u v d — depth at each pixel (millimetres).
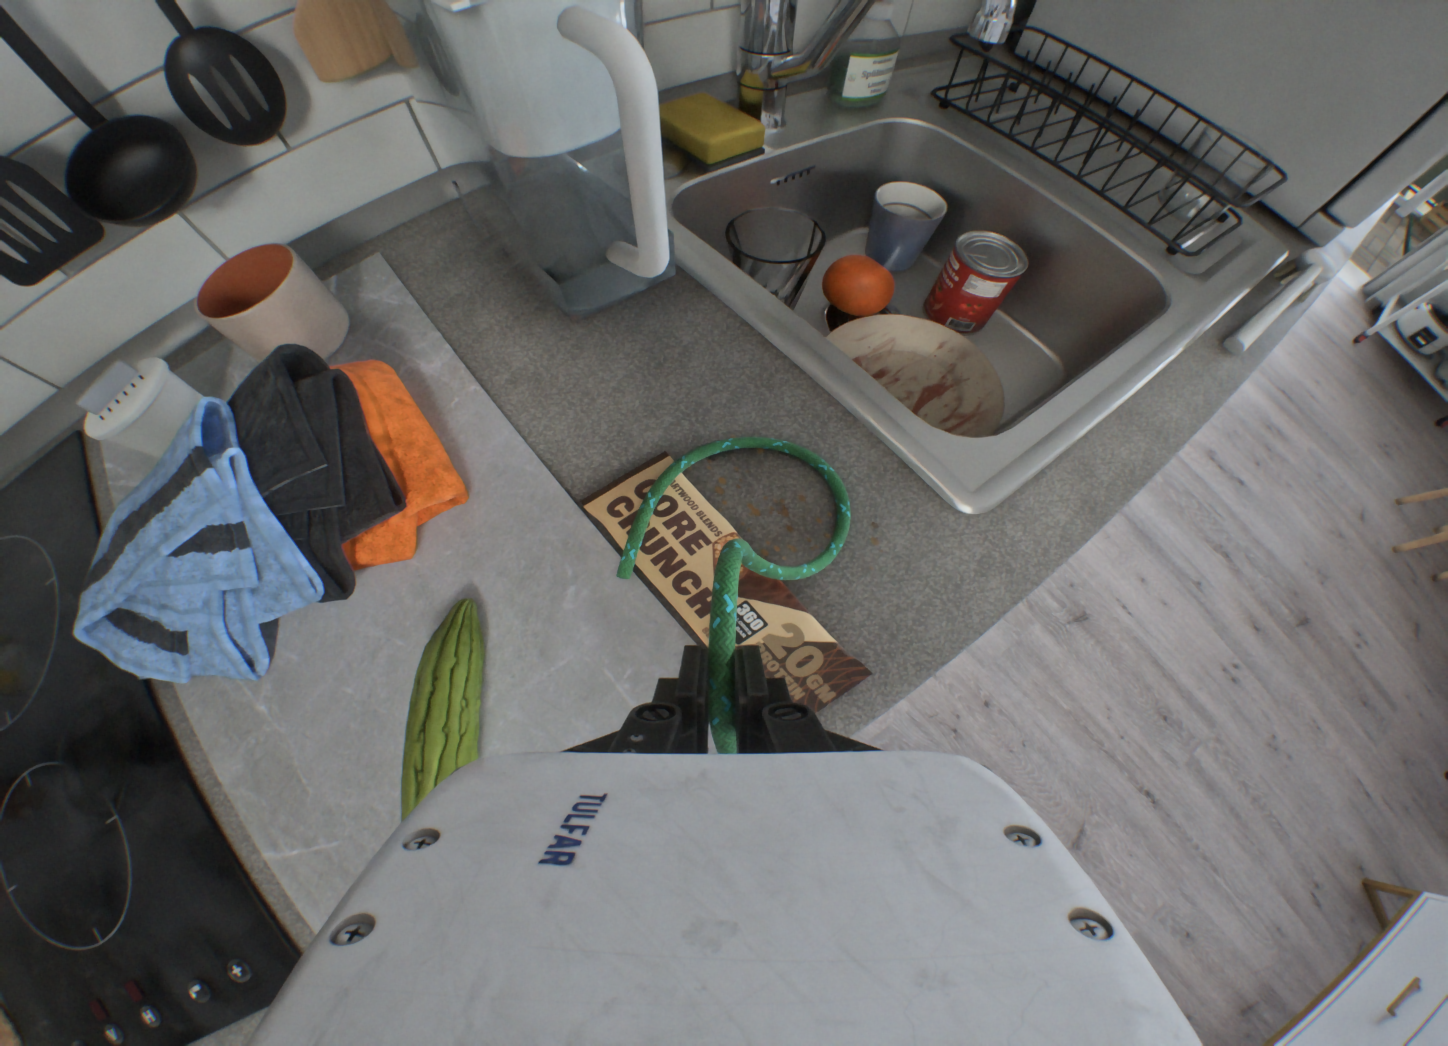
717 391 360
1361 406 1513
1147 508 1328
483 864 59
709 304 388
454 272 397
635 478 324
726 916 51
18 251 215
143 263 310
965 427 524
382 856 61
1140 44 448
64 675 267
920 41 555
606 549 317
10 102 170
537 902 53
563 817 71
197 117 236
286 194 347
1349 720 1115
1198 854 1006
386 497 277
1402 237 2005
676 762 91
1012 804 75
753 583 297
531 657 294
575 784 81
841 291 532
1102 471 349
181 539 242
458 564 311
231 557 254
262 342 310
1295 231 481
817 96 503
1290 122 392
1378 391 1549
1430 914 722
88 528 306
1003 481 339
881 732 1120
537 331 376
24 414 319
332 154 344
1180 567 1270
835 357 371
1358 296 1751
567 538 319
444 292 390
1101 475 348
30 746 247
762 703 131
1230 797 1054
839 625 308
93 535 305
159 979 203
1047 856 61
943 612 312
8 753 243
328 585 274
